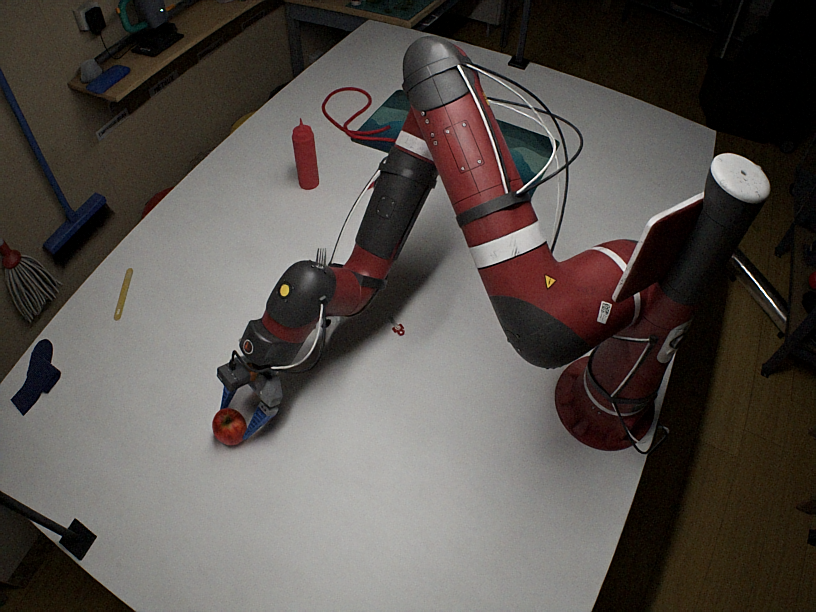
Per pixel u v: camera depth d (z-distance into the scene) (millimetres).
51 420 1037
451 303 1228
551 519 963
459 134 746
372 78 1720
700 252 673
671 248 685
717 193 605
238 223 1353
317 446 1037
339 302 943
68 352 1133
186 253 1297
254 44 2206
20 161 1432
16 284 1530
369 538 941
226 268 1273
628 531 1679
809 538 1608
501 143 757
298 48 2386
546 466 1022
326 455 1028
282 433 1050
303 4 2127
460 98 743
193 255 1294
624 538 1666
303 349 1156
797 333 1777
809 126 3072
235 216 1366
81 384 1089
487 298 1238
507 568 913
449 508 975
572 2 3782
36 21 1261
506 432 1061
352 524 955
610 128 1609
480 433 1059
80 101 1551
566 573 906
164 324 1182
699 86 3198
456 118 745
